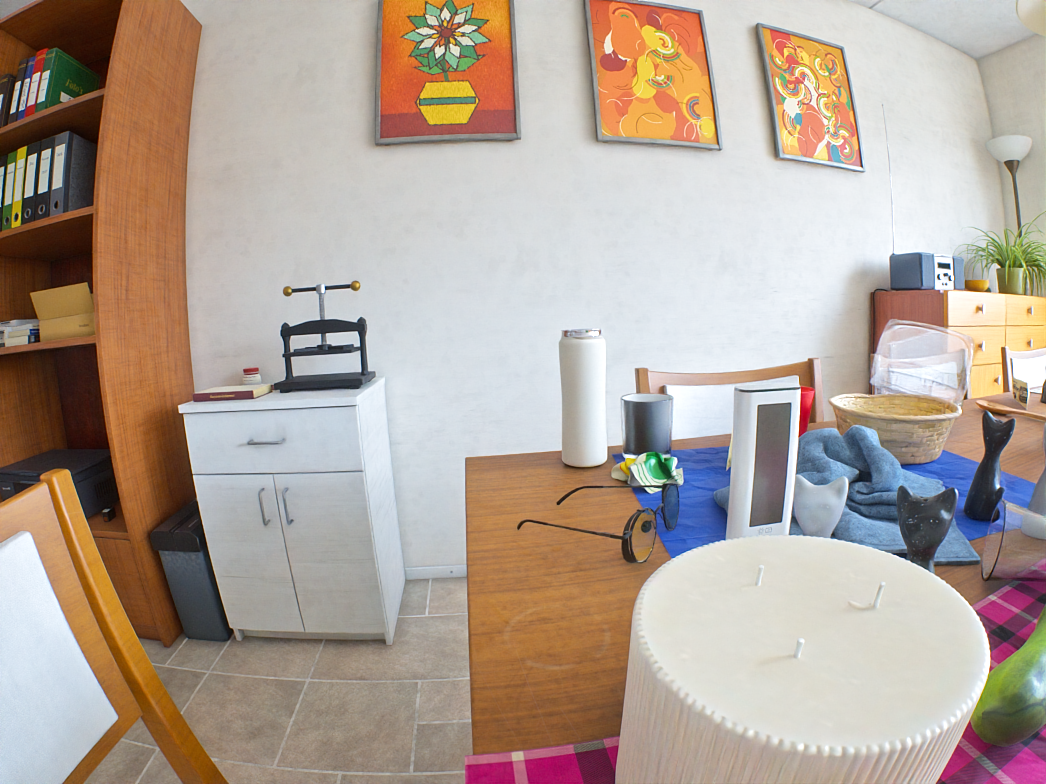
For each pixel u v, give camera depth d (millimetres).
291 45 1466
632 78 1580
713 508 493
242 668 1134
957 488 429
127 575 1127
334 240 1573
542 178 1623
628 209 1666
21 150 1010
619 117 1593
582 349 648
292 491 1215
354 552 1251
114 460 1090
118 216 1106
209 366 1569
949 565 291
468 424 1690
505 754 197
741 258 1731
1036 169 1591
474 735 213
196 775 306
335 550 1244
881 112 1736
